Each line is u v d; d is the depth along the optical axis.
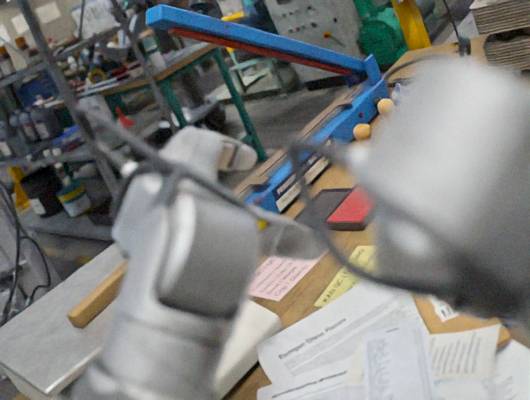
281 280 0.747
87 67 4.244
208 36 0.916
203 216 0.257
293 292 0.708
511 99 0.114
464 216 0.114
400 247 0.131
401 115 0.137
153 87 3.236
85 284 0.743
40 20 9.912
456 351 0.458
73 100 2.916
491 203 0.113
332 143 0.202
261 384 0.565
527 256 0.104
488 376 0.413
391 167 0.129
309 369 0.552
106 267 0.768
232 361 0.572
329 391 0.502
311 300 0.673
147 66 3.227
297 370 0.560
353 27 4.337
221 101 5.675
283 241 0.376
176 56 3.658
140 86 3.484
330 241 0.204
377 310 0.590
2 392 2.321
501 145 0.113
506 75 0.127
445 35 4.494
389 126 0.140
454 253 0.116
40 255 2.672
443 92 0.126
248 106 5.257
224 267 0.252
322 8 4.284
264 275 0.779
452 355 0.455
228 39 0.944
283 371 0.569
